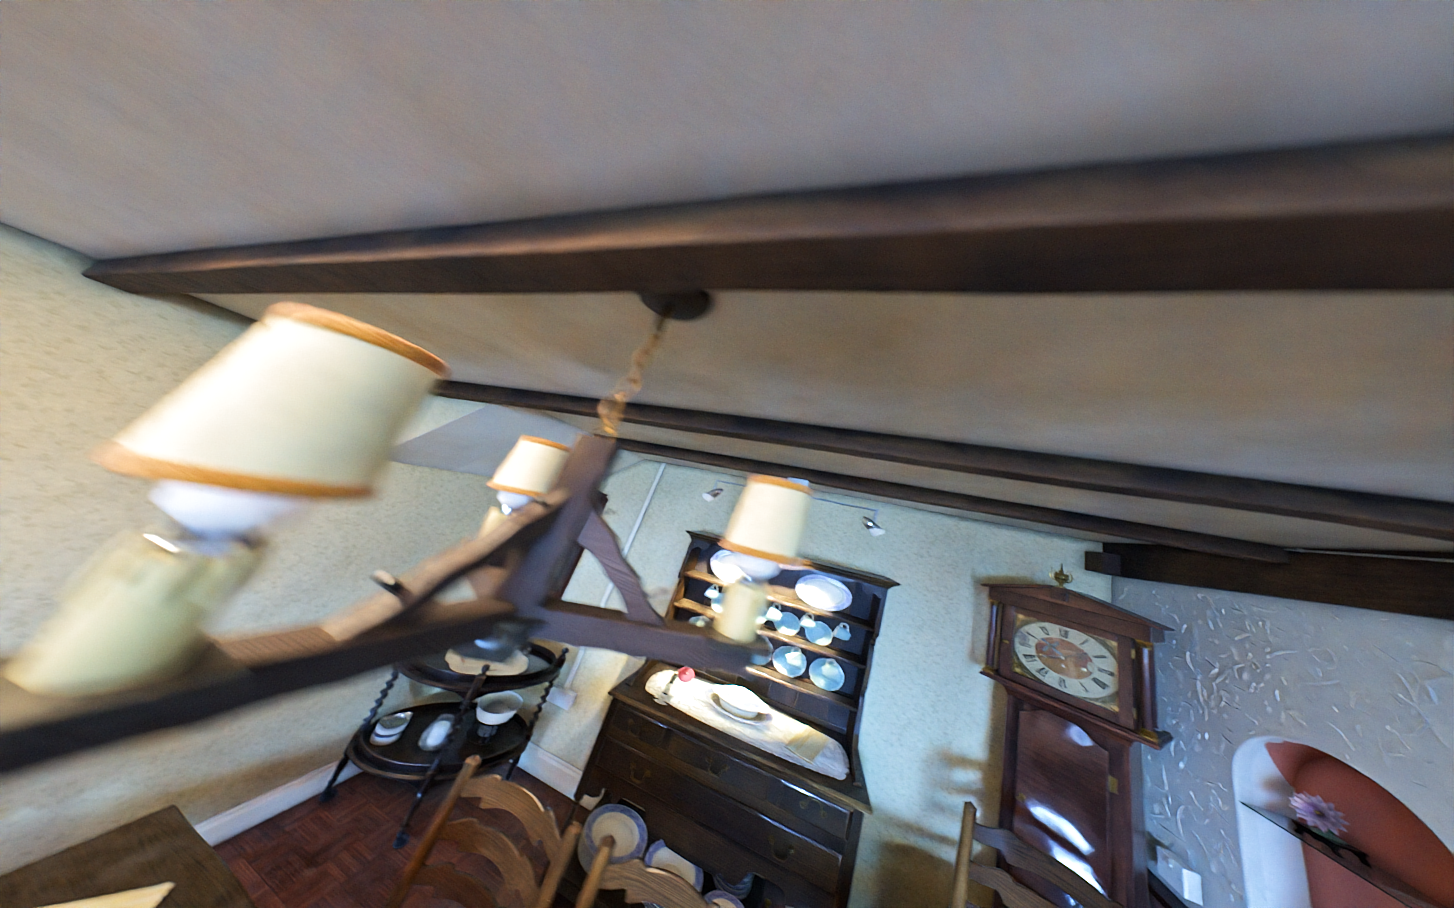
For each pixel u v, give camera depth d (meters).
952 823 1.398
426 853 0.854
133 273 0.717
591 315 0.566
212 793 1.220
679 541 2.169
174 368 0.966
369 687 1.598
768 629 1.759
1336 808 0.902
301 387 0.156
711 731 1.375
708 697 1.577
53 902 0.625
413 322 0.782
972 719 1.509
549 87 0.248
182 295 0.952
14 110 0.393
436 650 0.252
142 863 0.702
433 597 0.248
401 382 0.185
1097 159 0.219
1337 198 0.175
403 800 1.548
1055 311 0.346
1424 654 0.767
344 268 0.483
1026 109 0.203
